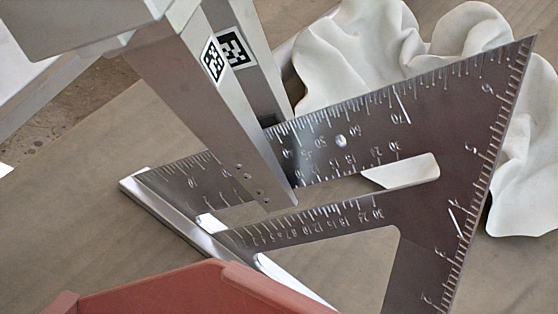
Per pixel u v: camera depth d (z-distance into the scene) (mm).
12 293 495
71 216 537
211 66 425
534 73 620
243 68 465
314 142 452
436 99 398
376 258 540
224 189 507
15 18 387
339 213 459
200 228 532
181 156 581
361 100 424
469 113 390
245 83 470
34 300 493
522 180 595
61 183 554
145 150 582
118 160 573
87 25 380
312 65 615
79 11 378
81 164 567
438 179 413
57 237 525
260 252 507
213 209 519
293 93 636
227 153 453
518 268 547
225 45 460
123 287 417
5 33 963
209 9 452
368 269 534
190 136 595
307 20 697
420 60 625
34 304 492
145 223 540
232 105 435
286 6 707
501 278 540
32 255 514
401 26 661
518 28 720
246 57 461
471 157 397
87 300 432
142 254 523
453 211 414
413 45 638
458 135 397
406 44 638
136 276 512
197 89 428
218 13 452
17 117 923
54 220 534
